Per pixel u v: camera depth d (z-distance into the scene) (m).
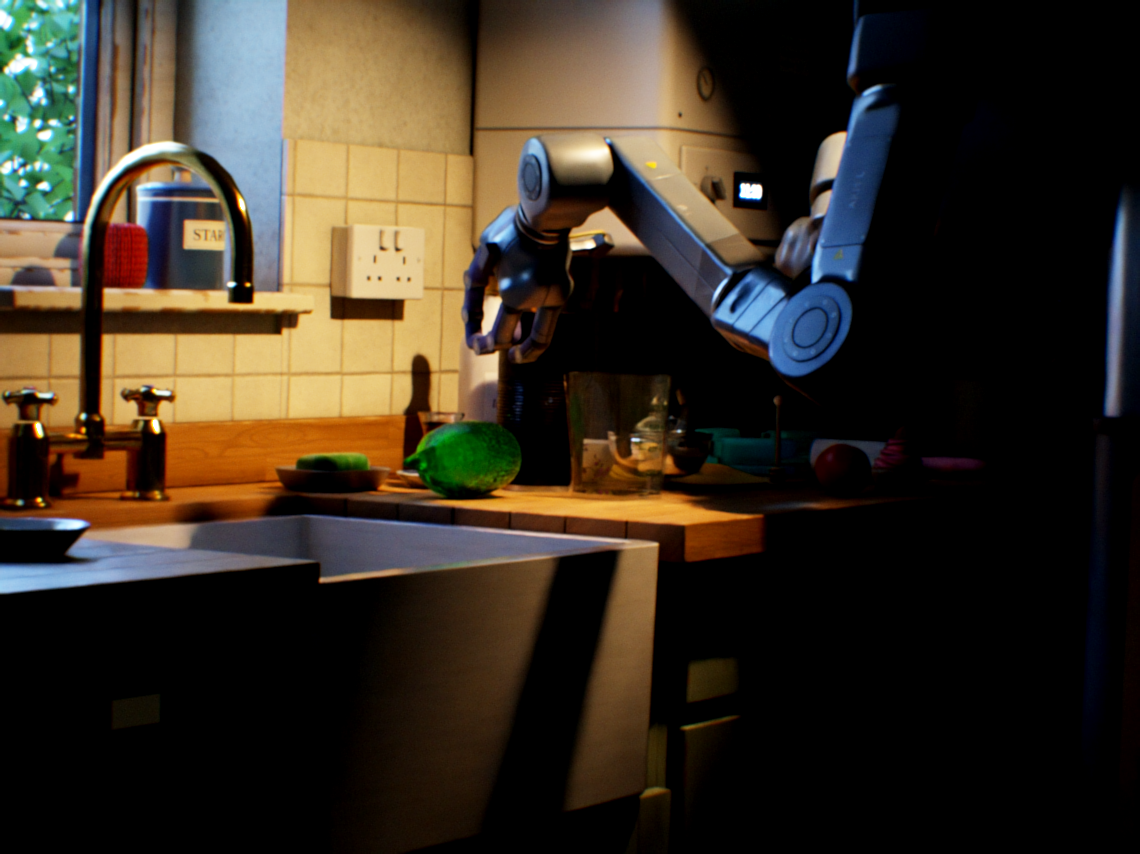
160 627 2.166
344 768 2.403
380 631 2.435
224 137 3.332
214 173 2.755
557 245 2.921
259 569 2.268
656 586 2.840
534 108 3.554
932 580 3.429
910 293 2.580
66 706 2.173
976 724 3.585
